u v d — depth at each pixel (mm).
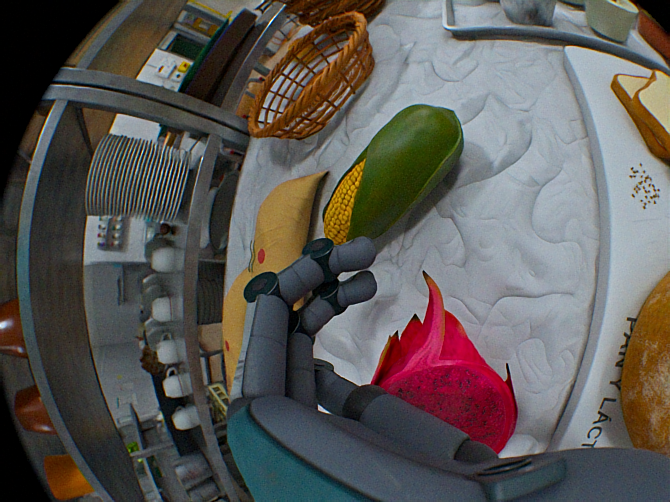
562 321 124
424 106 113
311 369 81
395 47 168
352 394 79
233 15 992
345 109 200
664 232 62
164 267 334
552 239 126
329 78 148
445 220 165
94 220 884
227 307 249
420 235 176
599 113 75
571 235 118
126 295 2735
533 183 129
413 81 166
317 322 95
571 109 99
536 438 129
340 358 221
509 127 131
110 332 2385
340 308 104
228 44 262
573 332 120
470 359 103
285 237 198
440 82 154
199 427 353
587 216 110
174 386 361
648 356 55
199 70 248
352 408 74
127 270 1437
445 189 163
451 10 122
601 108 72
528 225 134
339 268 92
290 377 73
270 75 196
